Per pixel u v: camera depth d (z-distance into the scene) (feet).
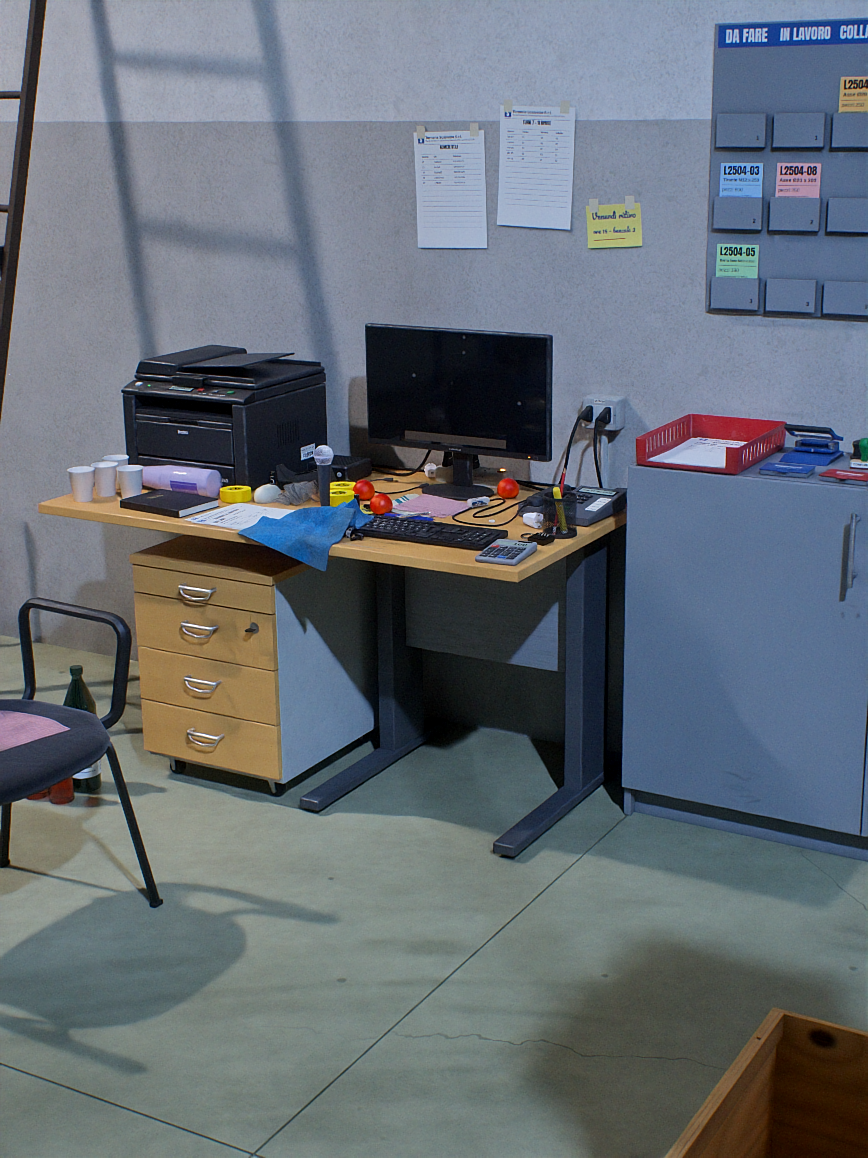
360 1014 10.993
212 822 13.901
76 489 14.366
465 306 14.805
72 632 18.233
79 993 11.311
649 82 13.464
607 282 14.072
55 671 17.587
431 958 11.680
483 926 12.112
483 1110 9.950
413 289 15.027
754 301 13.399
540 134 14.035
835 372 13.291
